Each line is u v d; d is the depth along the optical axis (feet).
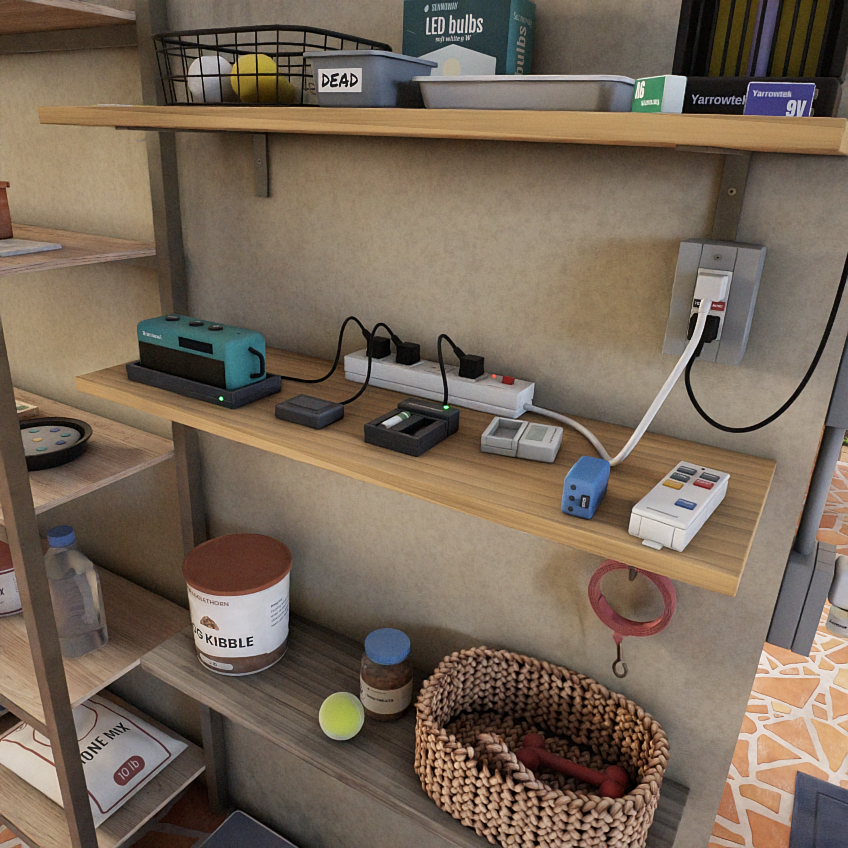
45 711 3.790
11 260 3.261
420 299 3.186
